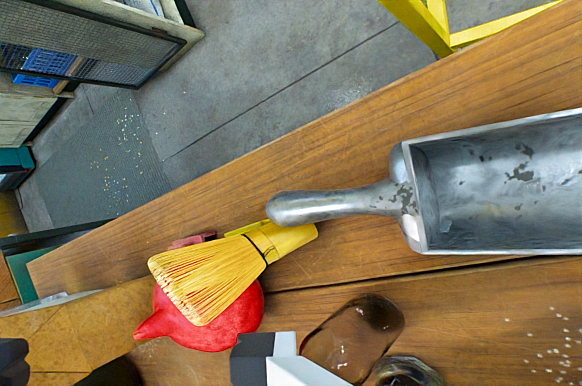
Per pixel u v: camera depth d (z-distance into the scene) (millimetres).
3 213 2936
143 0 1273
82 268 495
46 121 2365
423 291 214
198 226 325
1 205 2946
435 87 187
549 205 164
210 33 1380
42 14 1038
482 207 182
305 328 274
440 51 754
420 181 172
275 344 80
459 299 202
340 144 226
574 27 150
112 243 428
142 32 1217
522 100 166
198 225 325
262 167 267
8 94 1840
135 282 325
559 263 171
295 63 1188
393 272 223
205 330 239
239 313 243
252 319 252
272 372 71
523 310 184
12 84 1856
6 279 643
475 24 871
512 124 134
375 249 227
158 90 1632
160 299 252
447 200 192
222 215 303
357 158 222
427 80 189
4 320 244
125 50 1302
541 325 180
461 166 184
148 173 1799
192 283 210
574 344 174
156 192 1791
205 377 369
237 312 242
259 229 227
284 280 277
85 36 1192
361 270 236
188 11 1416
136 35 1268
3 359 84
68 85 2014
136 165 1850
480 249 150
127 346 295
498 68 169
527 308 183
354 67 1073
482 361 201
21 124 2204
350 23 1052
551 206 164
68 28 1129
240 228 266
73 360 263
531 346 185
